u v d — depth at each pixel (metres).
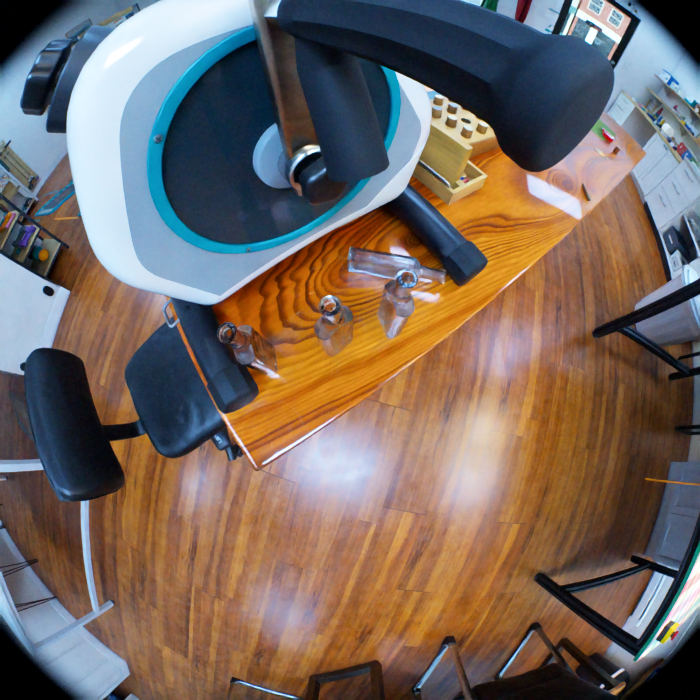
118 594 0.824
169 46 0.061
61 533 0.889
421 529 1.004
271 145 0.168
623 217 1.434
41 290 1.034
